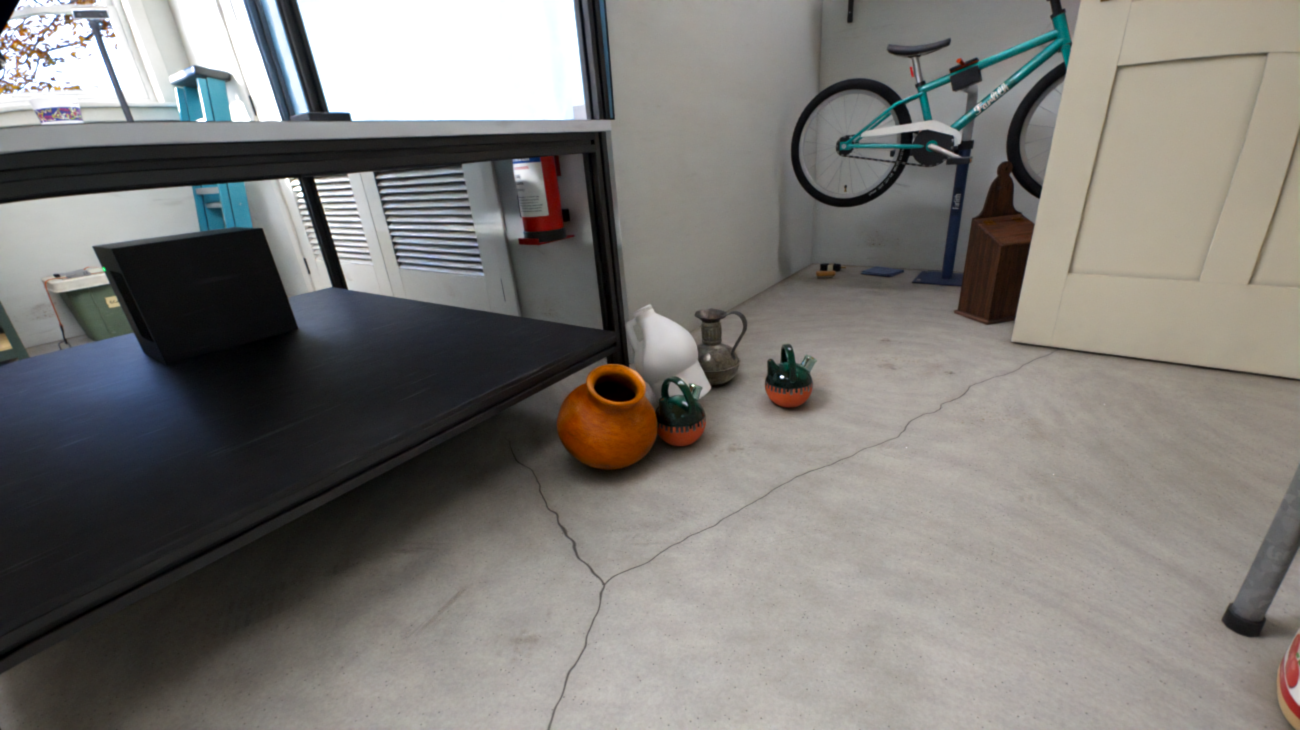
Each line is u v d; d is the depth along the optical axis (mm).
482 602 869
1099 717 633
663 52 1643
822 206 2903
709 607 827
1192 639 718
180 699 743
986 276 1891
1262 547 683
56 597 615
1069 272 1575
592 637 790
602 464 1131
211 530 729
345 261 2712
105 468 897
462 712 696
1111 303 1531
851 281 2606
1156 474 1050
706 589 861
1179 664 687
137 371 1371
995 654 718
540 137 1075
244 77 2604
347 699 725
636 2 1506
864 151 2684
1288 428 1165
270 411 1069
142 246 1323
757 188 2327
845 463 1163
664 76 1668
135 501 795
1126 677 676
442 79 1503
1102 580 820
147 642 841
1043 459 1123
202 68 2582
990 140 2377
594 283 1769
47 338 2650
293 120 765
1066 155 1475
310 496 838
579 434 1116
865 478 1107
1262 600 692
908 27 2396
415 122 852
